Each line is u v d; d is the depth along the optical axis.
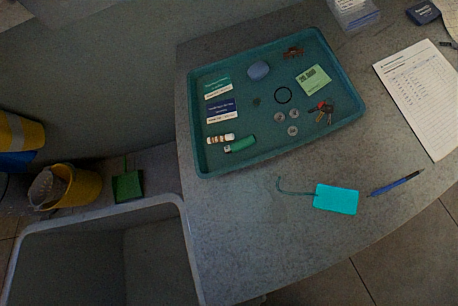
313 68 0.527
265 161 0.353
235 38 0.601
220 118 0.412
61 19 0.141
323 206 0.288
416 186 0.309
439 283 0.456
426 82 0.486
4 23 0.208
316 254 0.220
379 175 0.333
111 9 0.387
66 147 0.538
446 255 0.553
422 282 0.473
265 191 0.306
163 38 0.532
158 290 0.305
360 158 0.362
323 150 0.377
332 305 0.422
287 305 0.414
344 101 0.460
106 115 0.577
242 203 0.282
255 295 0.157
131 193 0.678
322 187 0.317
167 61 0.593
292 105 0.452
